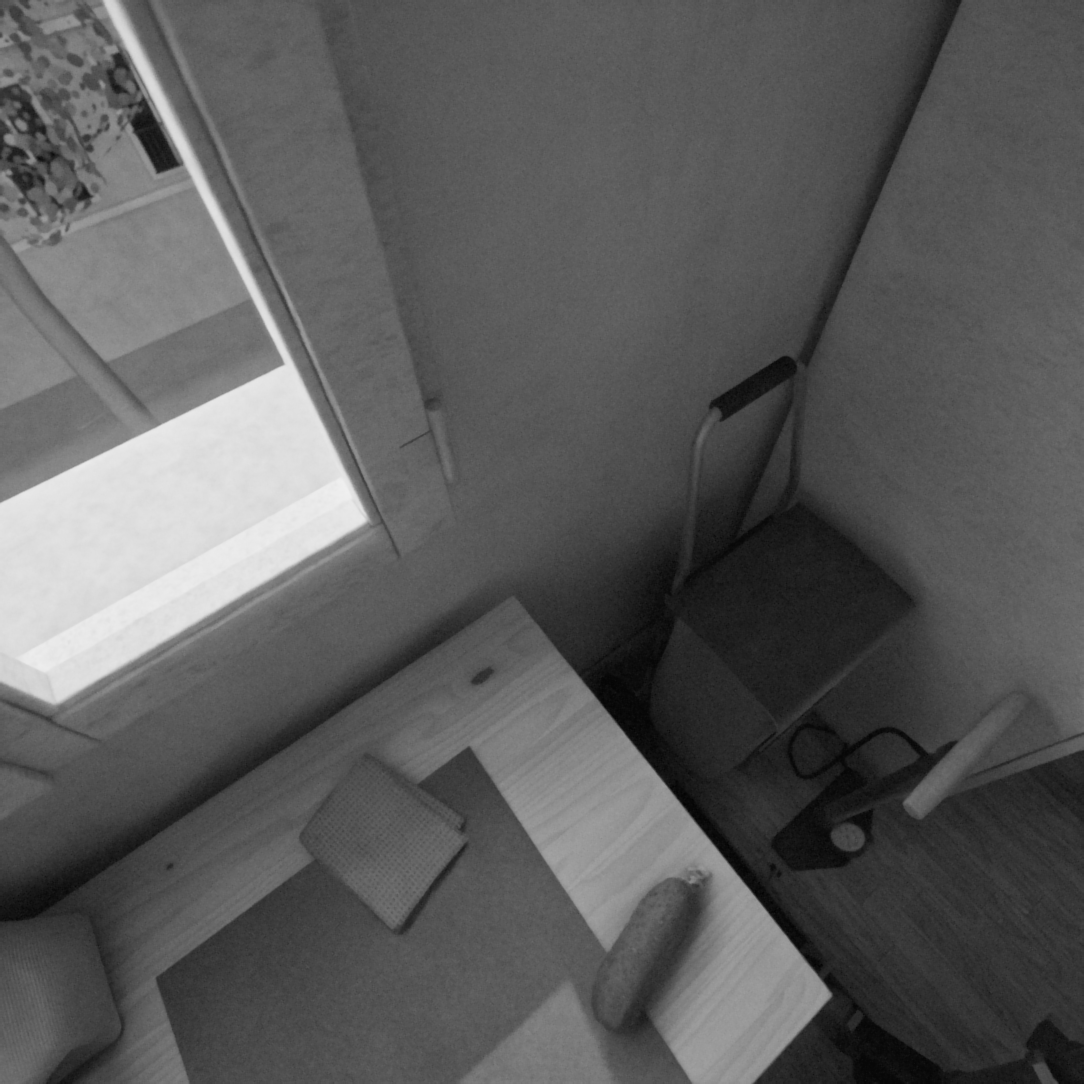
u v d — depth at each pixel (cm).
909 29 59.1
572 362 62.7
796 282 79.5
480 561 79.1
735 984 61.3
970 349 72.8
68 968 58.9
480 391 57.4
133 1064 59.5
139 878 67.6
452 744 74.0
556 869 66.9
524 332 55.6
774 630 91.5
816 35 52.4
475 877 66.5
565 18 38.5
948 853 131.1
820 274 82.0
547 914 64.6
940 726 112.6
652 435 84.2
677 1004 60.6
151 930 65.1
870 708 127.6
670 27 43.4
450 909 65.1
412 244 42.9
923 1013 117.6
